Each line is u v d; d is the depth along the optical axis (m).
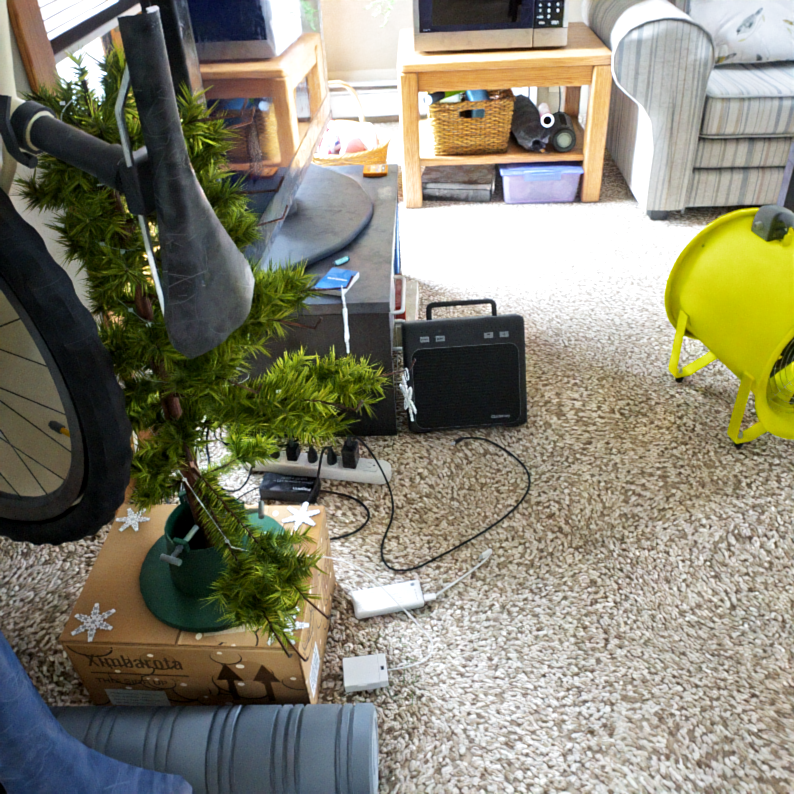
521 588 1.402
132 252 0.851
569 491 1.596
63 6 1.449
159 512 1.330
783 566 1.405
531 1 2.438
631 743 1.152
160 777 0.471
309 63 1.998
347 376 1.059
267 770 1.030
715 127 2.392
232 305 0.696
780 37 2.489
